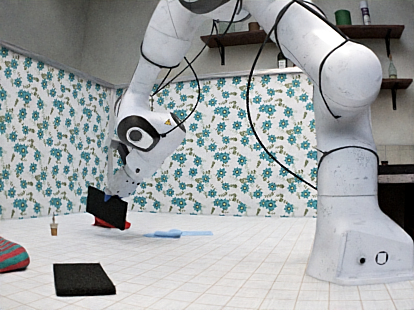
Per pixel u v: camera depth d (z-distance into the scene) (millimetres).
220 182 1660
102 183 1794
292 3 572
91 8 2913
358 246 526
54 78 1444
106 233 1046
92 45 2867
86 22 2916
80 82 1622
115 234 1035
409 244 510
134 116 857
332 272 532
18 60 1230
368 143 567
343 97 510
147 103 958
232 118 1661
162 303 451
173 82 1773
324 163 582
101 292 467
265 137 1605
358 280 498
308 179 1530
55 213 1443
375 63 490
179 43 765
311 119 1542
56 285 456
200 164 1698
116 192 975
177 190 1727
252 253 792
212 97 1700
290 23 587
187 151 1723
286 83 1589
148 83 928
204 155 1694
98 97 1767
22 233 927
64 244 825
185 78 1731
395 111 2076
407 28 2062
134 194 1803
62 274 516
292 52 600
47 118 1409
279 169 1576
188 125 1730
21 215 1249
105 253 757
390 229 527
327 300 444
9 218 1186
